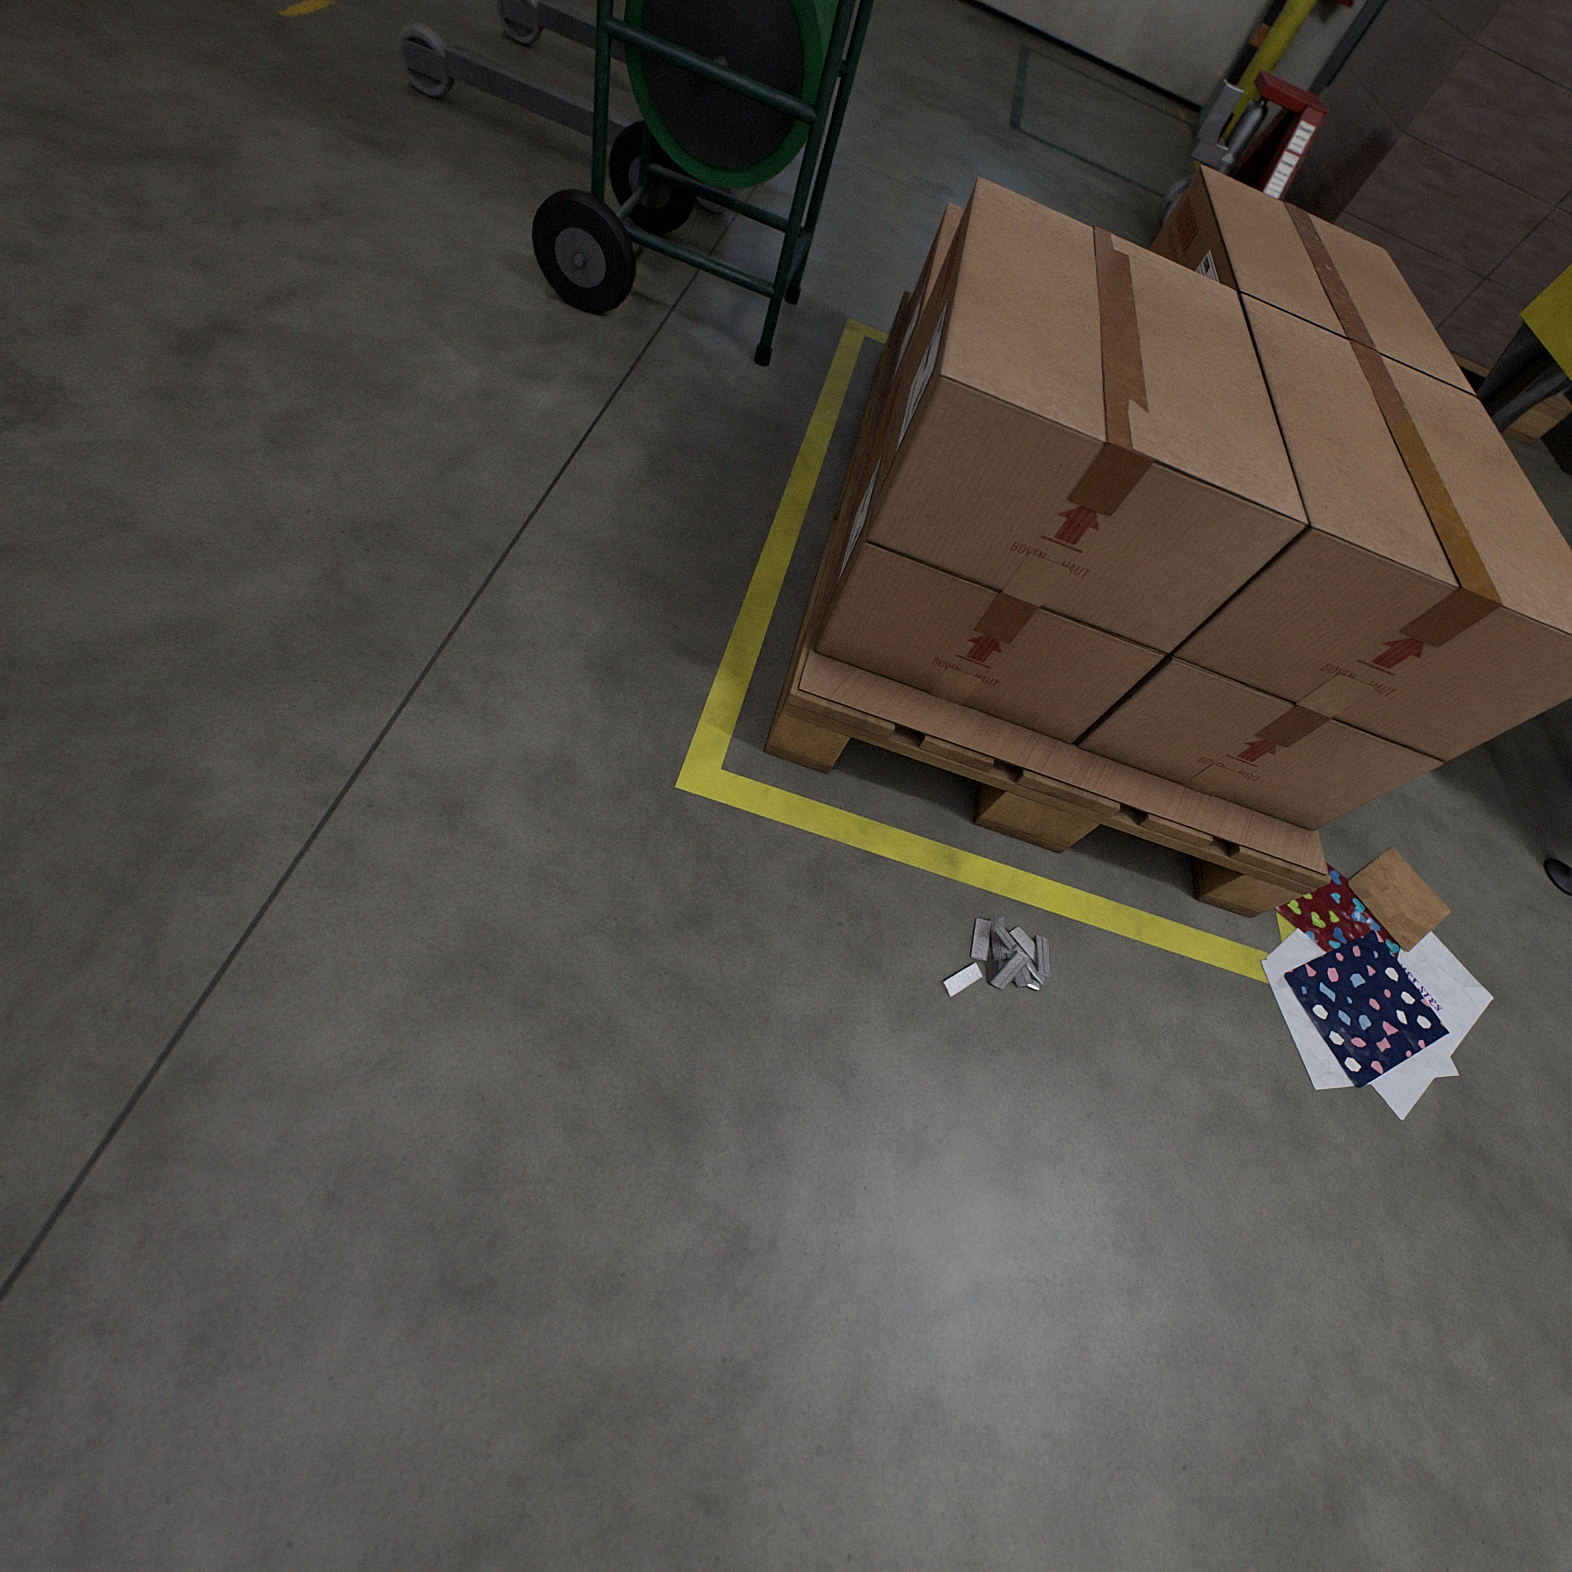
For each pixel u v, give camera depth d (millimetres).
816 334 1687
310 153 1513
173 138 1414
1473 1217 972
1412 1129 1017
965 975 947
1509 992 1203
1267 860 1007
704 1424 657
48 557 910
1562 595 765
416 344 1298
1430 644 767
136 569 933
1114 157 3094
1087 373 733
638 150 1592
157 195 1316
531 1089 755
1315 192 2426
